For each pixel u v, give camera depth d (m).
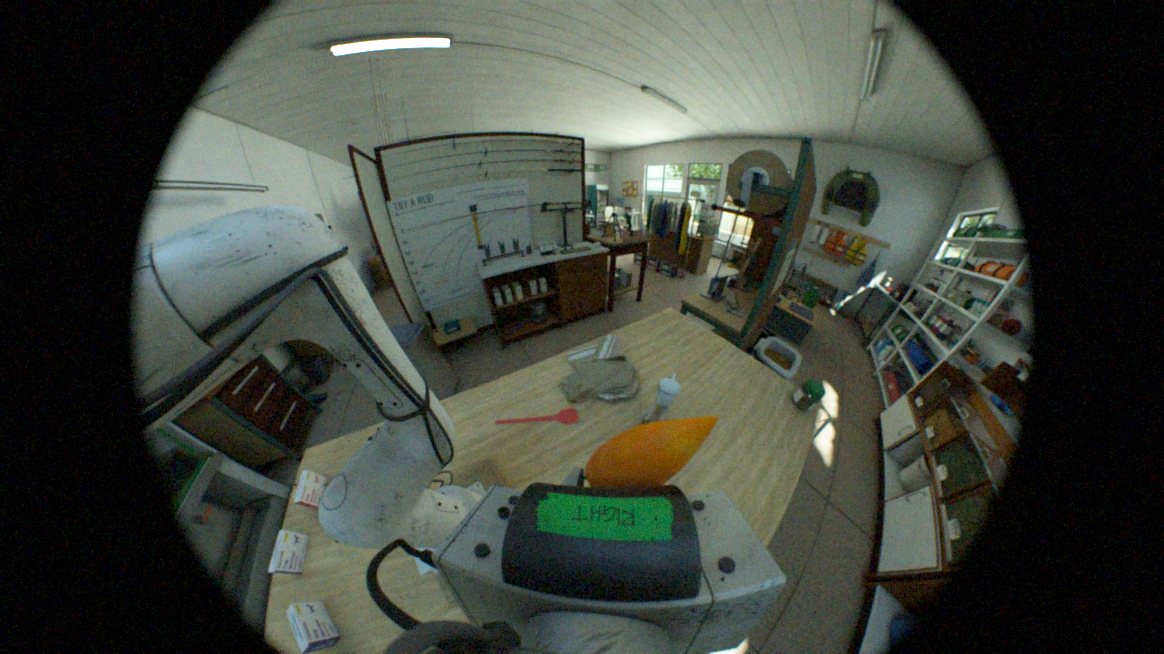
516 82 1.762
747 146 2.944
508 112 2.694
